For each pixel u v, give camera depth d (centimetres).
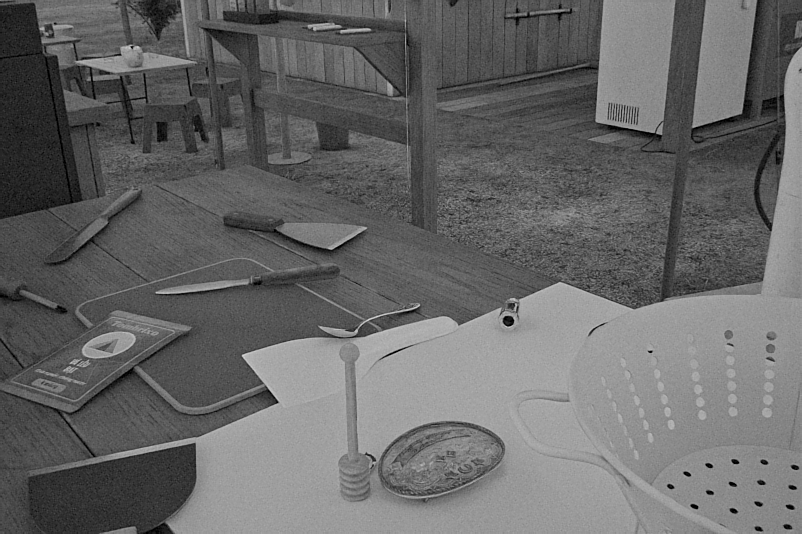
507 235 317.6
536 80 658.5
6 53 111.0
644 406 49.0
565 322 73.9
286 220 103.3
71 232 100.8
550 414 59.7
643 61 450.2
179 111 448.2
